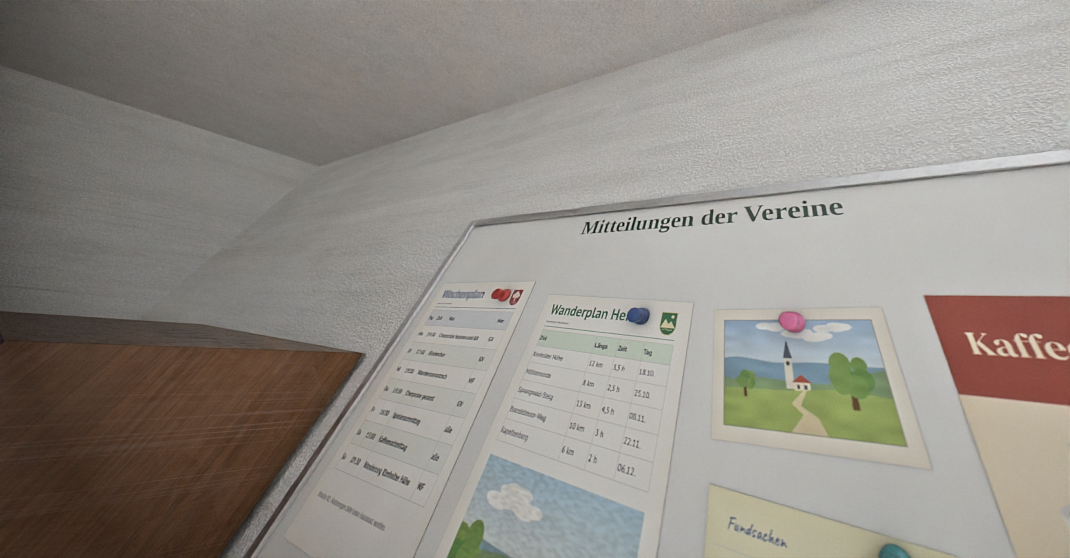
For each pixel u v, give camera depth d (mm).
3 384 325
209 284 1119
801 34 655
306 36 905
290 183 1593
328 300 708
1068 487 188
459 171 895
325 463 410
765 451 251
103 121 1259
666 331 346
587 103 853
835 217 355
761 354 295
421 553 299
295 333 672
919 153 378
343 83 1074
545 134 830
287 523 375
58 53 1057
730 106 589
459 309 500
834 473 229
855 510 214
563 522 272
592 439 305
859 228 337
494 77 990
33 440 327
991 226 290
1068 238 263
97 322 636
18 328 434
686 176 512
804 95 527
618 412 311
